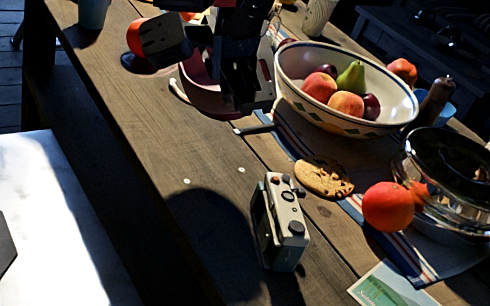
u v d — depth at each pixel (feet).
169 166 2.334
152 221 3.402
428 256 2.358
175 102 2.793
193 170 2.362
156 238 3.293
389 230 2.299
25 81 4.755
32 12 4.260
